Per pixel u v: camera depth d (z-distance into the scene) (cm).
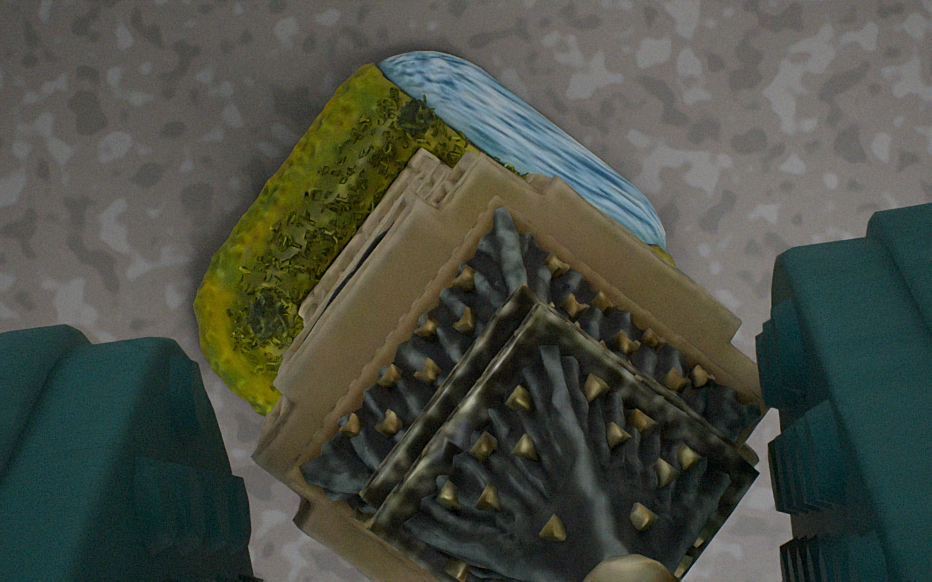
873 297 7.1
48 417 7.2
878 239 7.6
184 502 7.5
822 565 6.8
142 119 15.2
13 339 7.7
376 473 7.6
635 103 15.4
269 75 15.2
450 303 8.1
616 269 8.7
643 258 8.7
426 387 7.9
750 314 15.5
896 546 5.6
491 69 15.3
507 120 14.9
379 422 8.0
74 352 7.8
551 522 6.0
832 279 7.3
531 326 7.0
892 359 6.6
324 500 8.3
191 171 15.2
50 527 6.4
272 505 15.5
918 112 15.5
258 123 15.2
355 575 15.5
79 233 15.2
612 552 5.7
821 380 6.8
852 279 7.3
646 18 15.3
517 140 14.9
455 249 8.3
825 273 7.3
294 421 8.6
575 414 6.5
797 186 15.5
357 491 7.8
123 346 7.7
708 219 15.5
